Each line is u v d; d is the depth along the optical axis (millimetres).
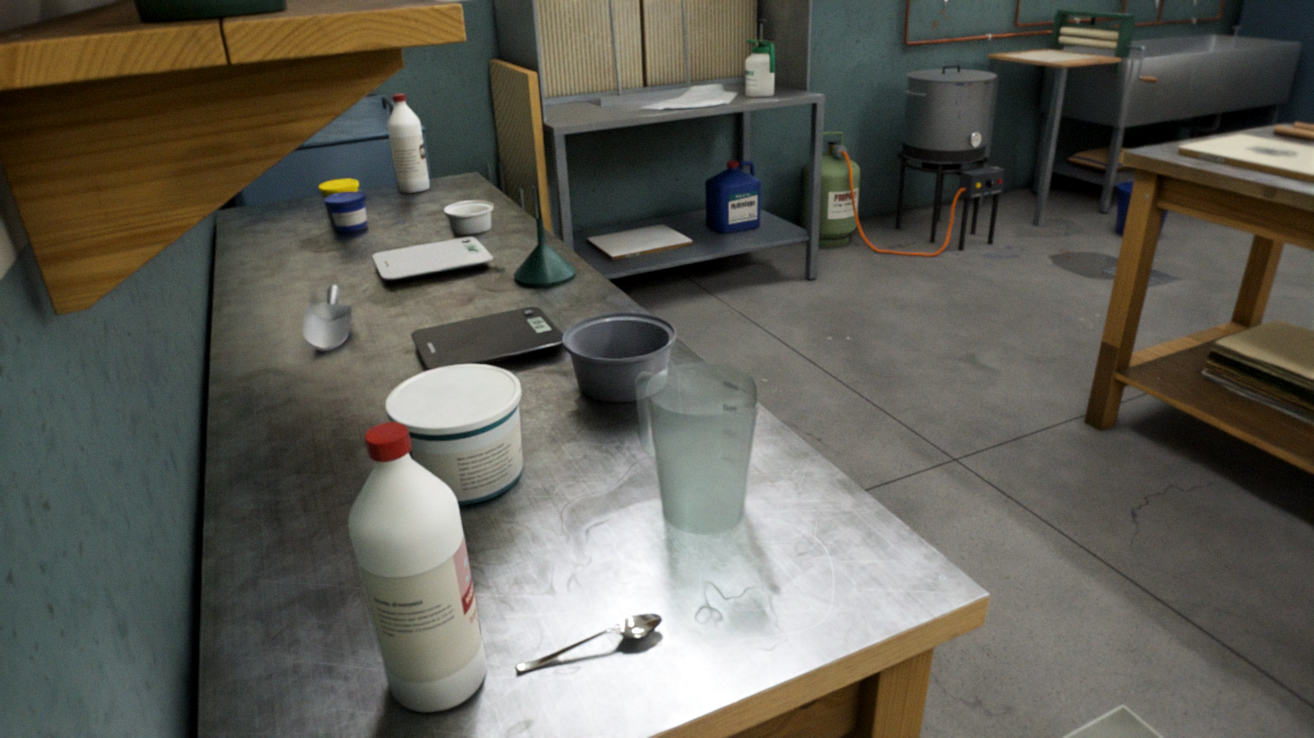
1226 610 1979
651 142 4149
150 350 949
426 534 628
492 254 1766
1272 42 5104
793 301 3806
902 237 4551
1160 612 1986
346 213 1930
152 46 479
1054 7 4878
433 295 1568
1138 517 2315
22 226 588
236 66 568
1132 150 2390
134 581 661
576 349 1227
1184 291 3741
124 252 583
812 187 3829
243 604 830
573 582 844
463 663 694
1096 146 5480
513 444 982
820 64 4374
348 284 1641
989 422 2803
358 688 729
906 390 3024
